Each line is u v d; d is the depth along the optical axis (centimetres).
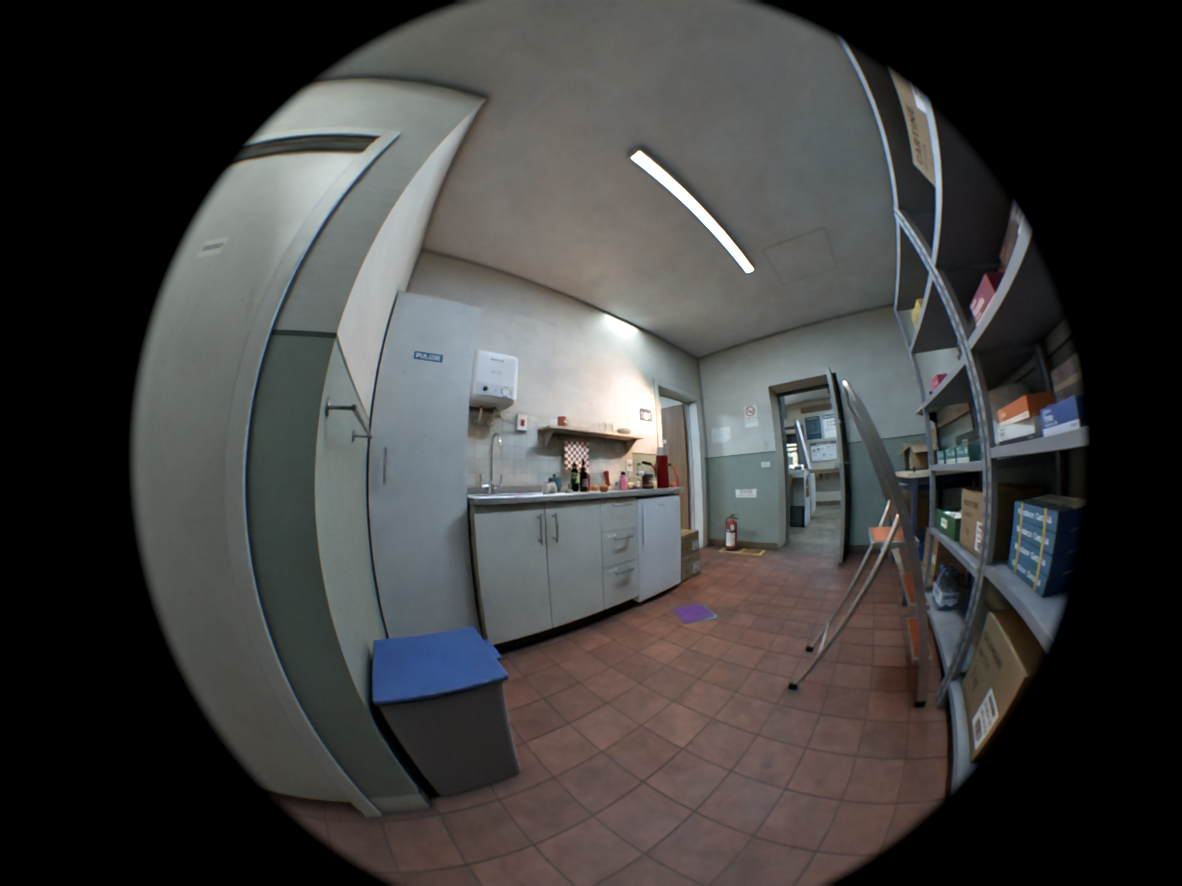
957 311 34.6
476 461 181.7
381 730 30.4
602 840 25.1
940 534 75.5
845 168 67.3
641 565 197.8
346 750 19.5
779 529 307.1
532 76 41.8
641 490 201.2
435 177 69.1
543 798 39.9
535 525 146.3
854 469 236.7
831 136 49.6
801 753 42.8
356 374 61.5
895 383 195.4
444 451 125.0
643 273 217.8
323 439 37.5
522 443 206.8
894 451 199.9
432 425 121.6
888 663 63.9
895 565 161.6
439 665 51.9
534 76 42.0
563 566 154.9
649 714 82.1
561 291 240.5
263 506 24.2
